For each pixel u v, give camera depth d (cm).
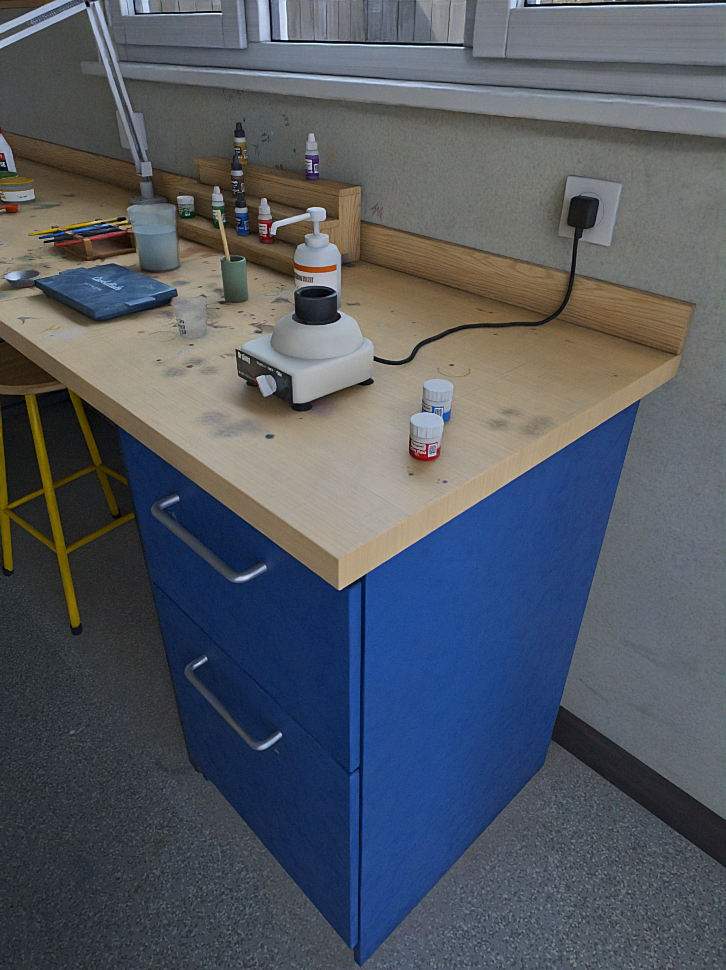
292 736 86.9
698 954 111.3
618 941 112.8
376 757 80.3
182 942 112.1
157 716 149.1
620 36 87.5
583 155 93.6
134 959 110.0
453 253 113.8
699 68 84.4
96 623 172.3
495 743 110.8
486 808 122.9
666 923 115.2
